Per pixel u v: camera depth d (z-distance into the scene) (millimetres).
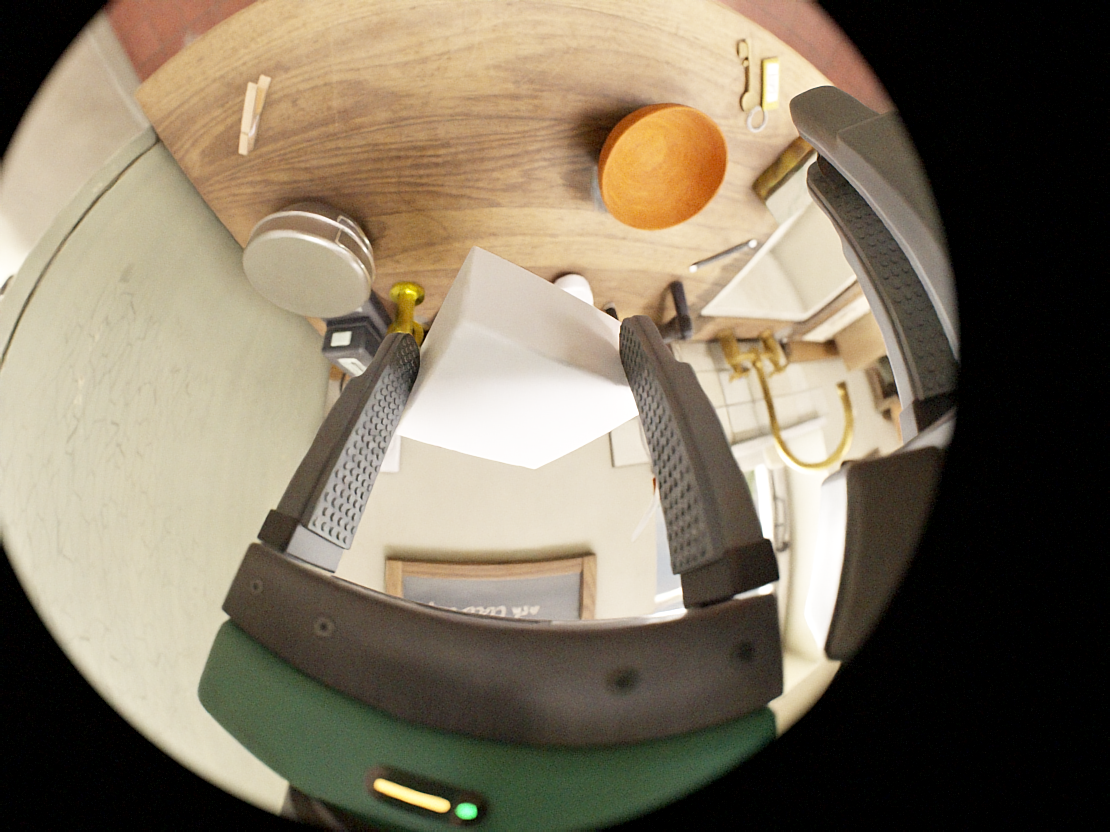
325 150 194
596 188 230
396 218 274
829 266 294
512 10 98
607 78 133
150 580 108
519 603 345
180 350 206
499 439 146
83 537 62
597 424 125
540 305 111
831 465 208
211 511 216
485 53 129
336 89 146
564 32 108
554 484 440
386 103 163
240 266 294
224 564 208
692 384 68
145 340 162
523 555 391
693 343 526
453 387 112
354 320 395
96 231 95
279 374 386
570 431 132
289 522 60
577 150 197
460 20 106
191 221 203
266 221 208
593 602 324
